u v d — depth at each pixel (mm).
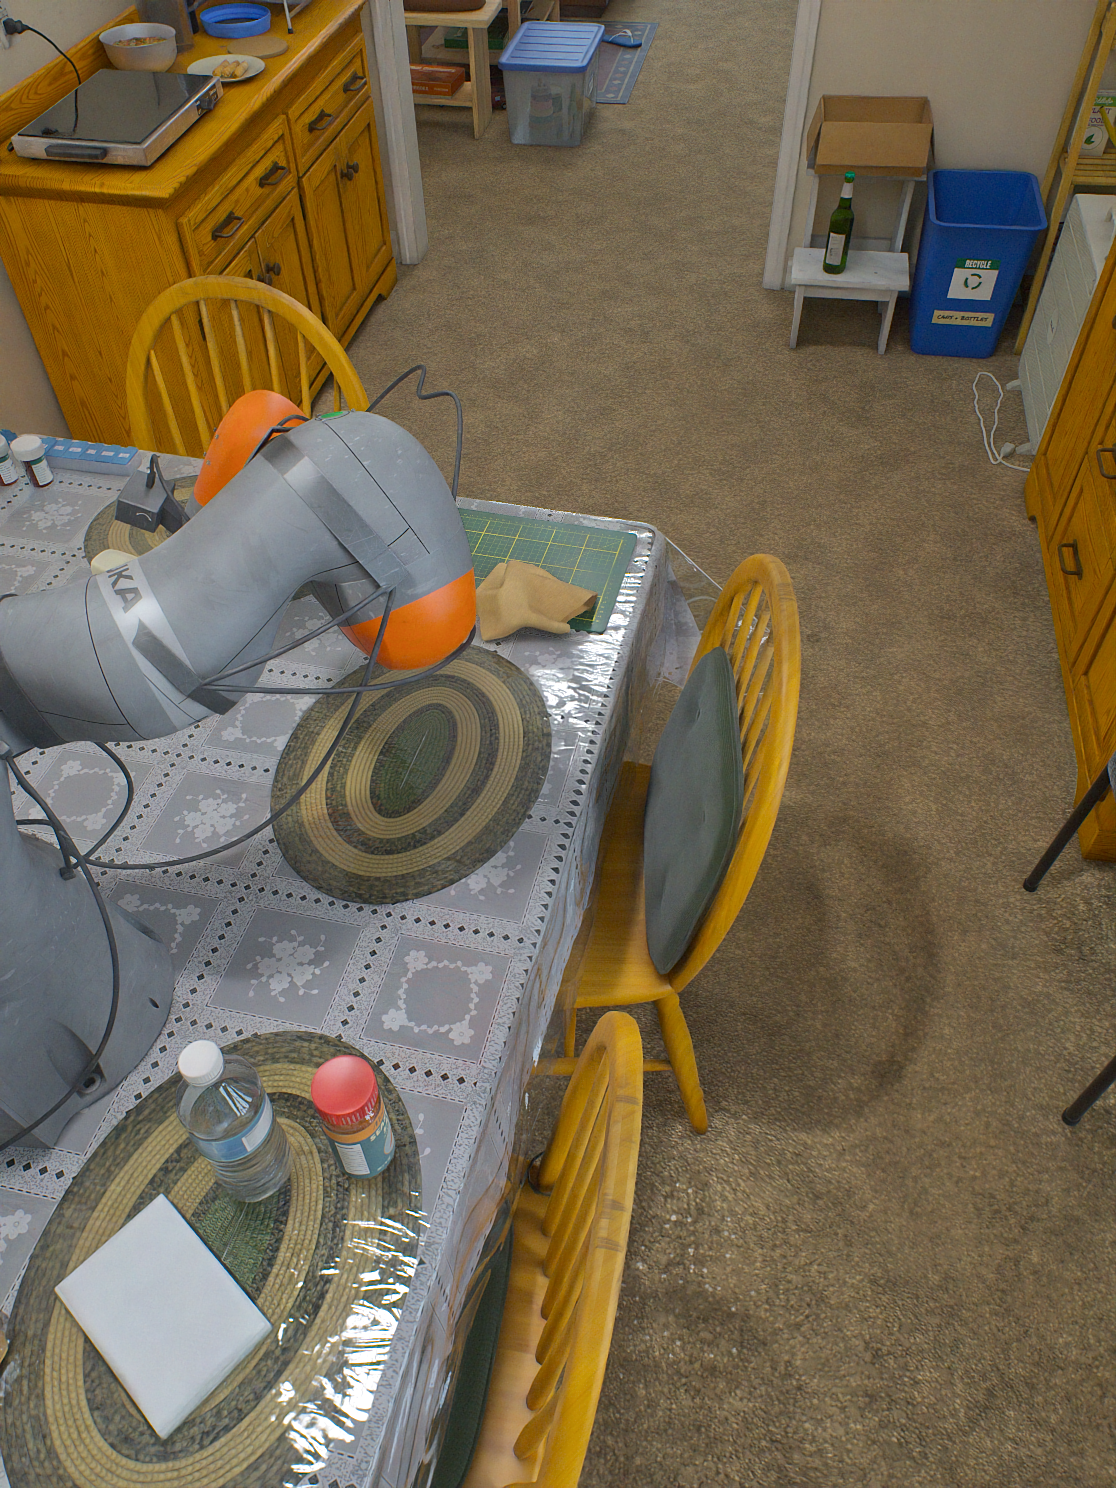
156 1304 899
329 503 842
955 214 3456
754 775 1265
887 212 3529
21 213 2412
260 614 855
